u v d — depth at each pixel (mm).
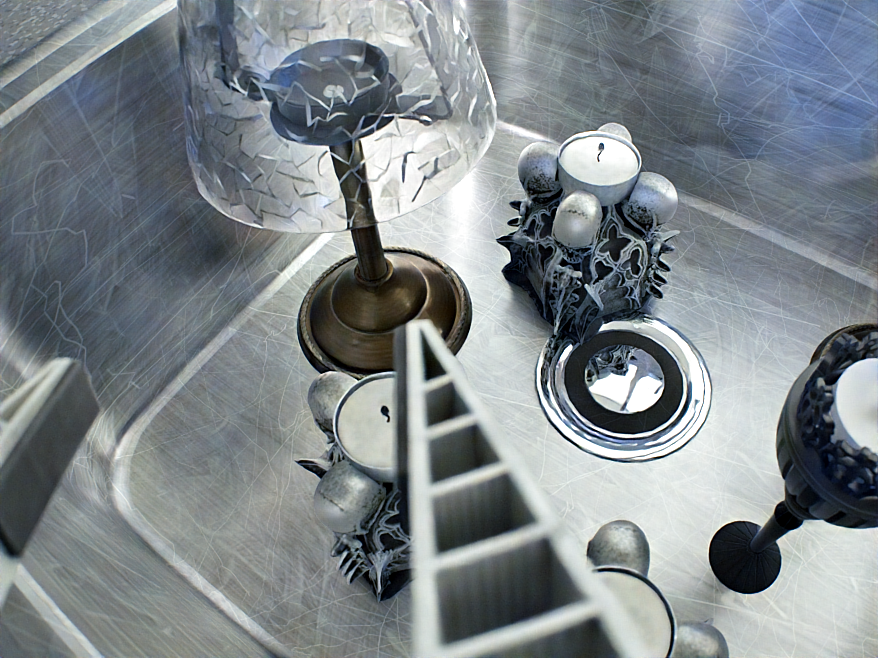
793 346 346
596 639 51
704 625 194
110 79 252
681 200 412
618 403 329
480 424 74
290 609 282
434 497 64
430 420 84
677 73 361
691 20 334
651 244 332
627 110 397
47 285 266
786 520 234
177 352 348
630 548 207
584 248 312
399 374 87
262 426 336
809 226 373
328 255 401
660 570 283
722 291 370
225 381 353
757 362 342
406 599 283
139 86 265
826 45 299
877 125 308
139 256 302
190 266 332
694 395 331
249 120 205
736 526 288
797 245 384
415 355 89
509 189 425
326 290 365
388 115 209
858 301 361
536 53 408
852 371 180
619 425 325
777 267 378
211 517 308
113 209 280
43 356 275
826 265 377
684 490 304
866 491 167
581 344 351
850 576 273
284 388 348
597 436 322
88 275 282
